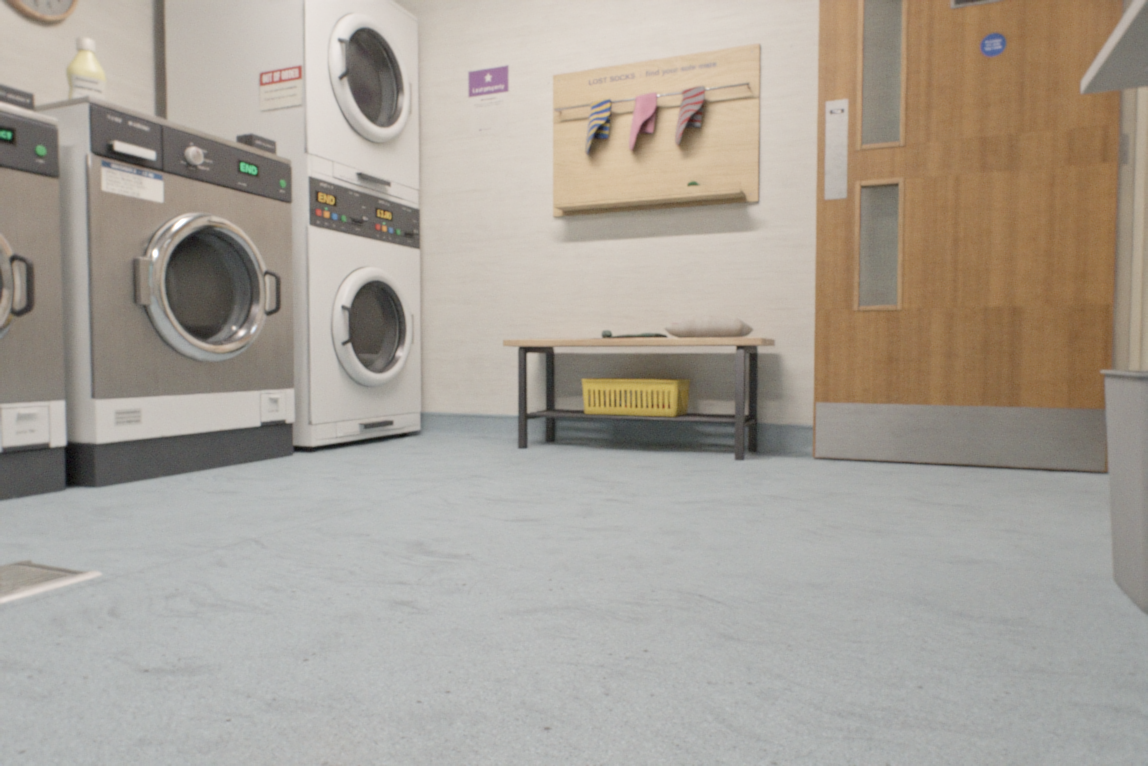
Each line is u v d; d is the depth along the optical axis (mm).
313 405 3010
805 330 3044
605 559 1460
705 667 955
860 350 2777
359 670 946
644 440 3315
